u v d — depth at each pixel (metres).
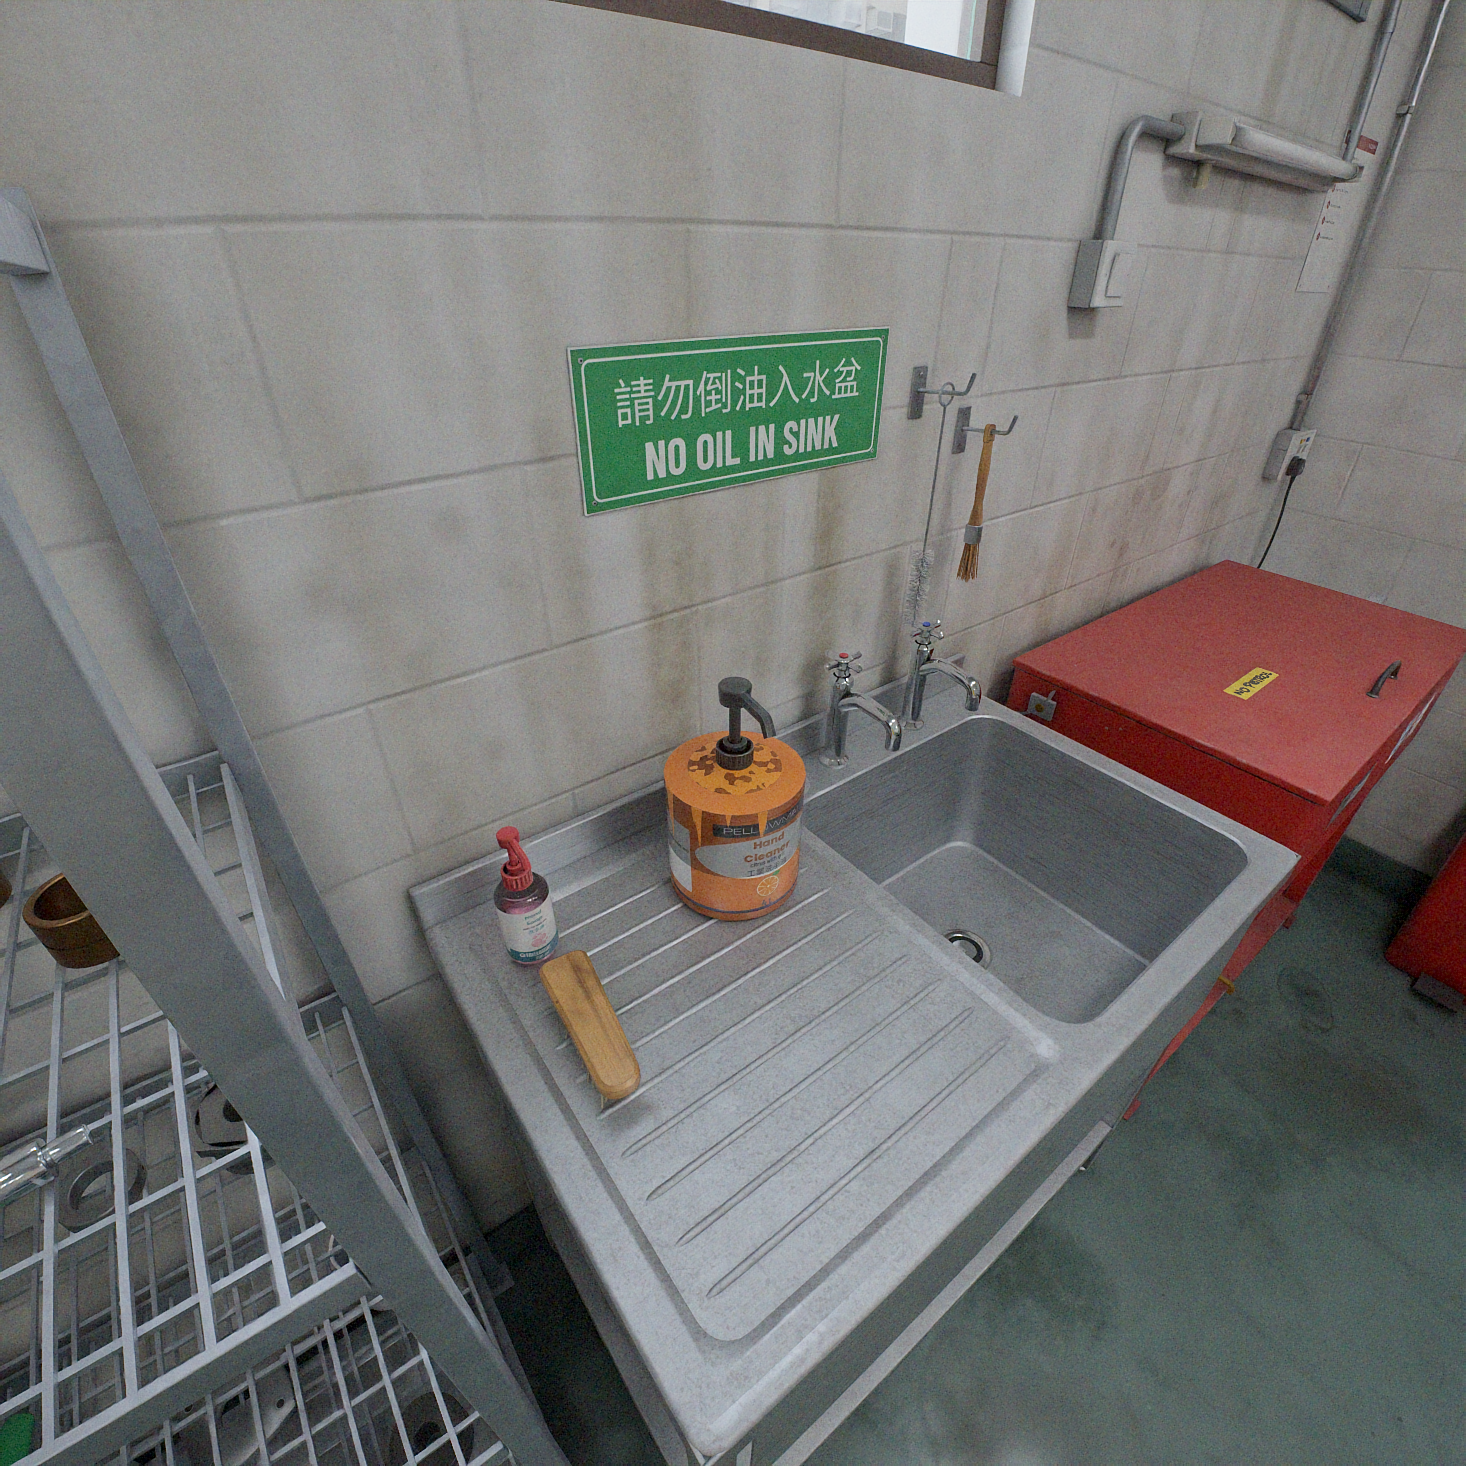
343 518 0.613
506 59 0.530
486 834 0.860
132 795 0.169
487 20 0.512
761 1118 0.663
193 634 0.545
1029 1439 1.092
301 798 0.703
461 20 0.503
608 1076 0.652
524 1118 0.657
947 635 1.266
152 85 0.426
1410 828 1.968
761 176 0.693
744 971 0.805
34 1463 0.242
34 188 0.416
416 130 0.519
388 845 0.786
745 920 0.868
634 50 0.578
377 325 0.563
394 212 0.535
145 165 0.442
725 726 1.027
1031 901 1.255
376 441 0.602
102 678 0.169
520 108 0.551
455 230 0.565
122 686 0.568
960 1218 0.583
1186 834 1.026
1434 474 1.682
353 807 0.741
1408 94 1.421
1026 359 1.058
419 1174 0.990
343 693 0.682
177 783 0.604
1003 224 0.909
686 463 0.790
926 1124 0.657
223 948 0.201
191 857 0.191
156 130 0.437
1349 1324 1.197
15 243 0.300
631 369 0.703
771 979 0.796
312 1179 0.262
